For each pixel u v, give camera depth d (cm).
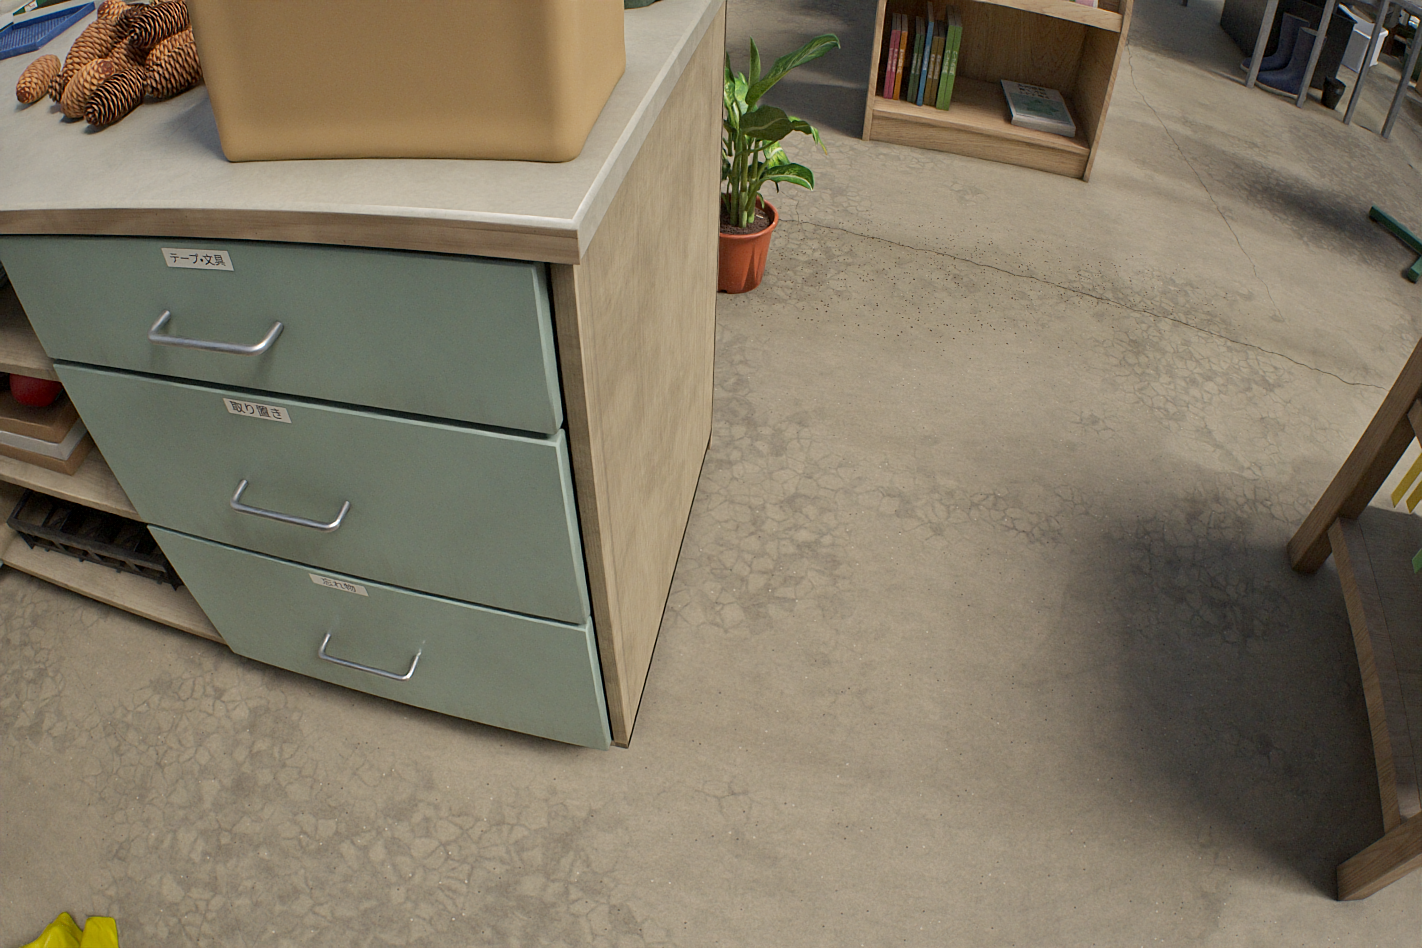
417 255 55.3
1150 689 123.5
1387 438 111.2
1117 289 190.4
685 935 101.0
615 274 66.5
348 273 57.3
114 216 56.3
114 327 66.4
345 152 56.6
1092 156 217.3
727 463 152.8
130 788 108.0
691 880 106.0
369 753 115.9
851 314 180.0
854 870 106.8
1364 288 201.3
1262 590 135.1
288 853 104.8
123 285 62.2
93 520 128.8
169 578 117.9
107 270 61.2
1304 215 225.2
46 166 61.3
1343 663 124.3
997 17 226.0
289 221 54.3
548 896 103.9
